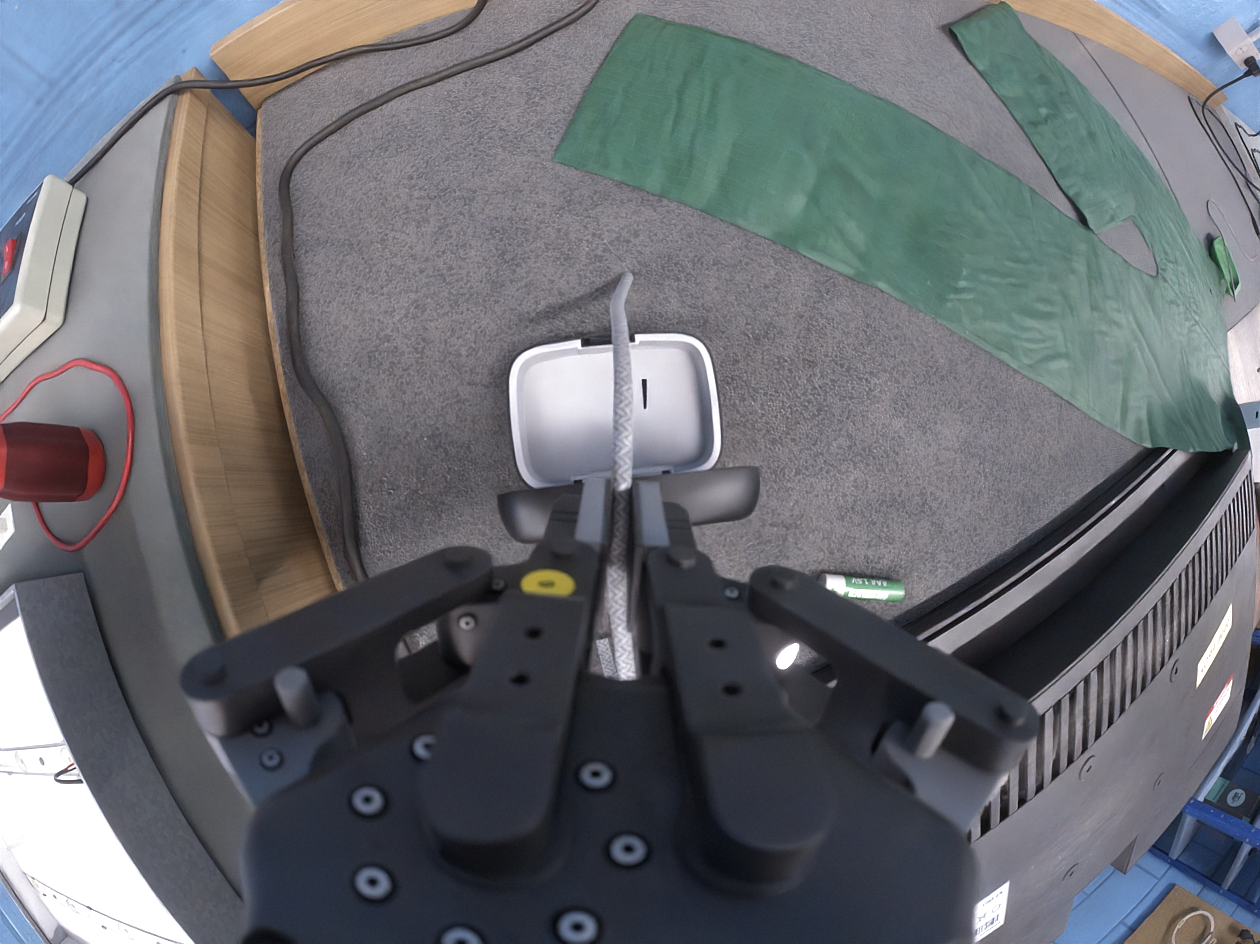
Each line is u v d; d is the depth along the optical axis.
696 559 0.098
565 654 0.063
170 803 0.136
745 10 0.232
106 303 0.149
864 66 0.236
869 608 0.228
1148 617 0.171
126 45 0.109
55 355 0.145
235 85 0.174
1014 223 0.237
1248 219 0.292
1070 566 0.215
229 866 0.147
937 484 0.231
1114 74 0.265
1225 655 0.180
